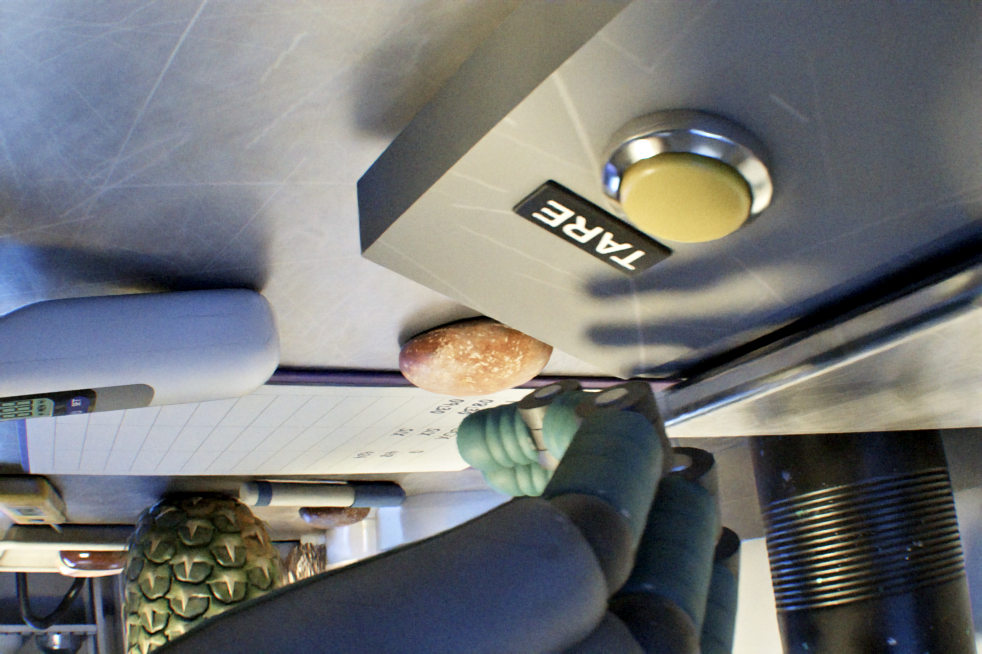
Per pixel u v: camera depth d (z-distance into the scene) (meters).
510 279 0.192
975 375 0.213
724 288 0.179
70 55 0.144
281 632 0.093
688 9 0.118
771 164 0.142
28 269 0.227
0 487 0.487
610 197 0.151
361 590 0.098
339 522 0.737
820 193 0.147
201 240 0.229
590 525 0.109
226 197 0.208
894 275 0.169
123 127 0.171
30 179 0.182
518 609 0.099
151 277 0.247
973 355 0.187
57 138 0.169
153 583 0.571
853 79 0.123
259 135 0.184
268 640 0.092
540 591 0.101
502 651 0.098
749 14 0.117
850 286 0.173
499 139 0.152
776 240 0.162
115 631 3.464
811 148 0.138
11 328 0.215
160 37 0.146
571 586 0.102
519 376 0.337
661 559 0.129
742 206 0.142
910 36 0.112
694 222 0.148
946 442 0.553
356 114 0.182
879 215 0.149
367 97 0.177
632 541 0.114
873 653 0.355
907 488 0.372
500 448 0.165
